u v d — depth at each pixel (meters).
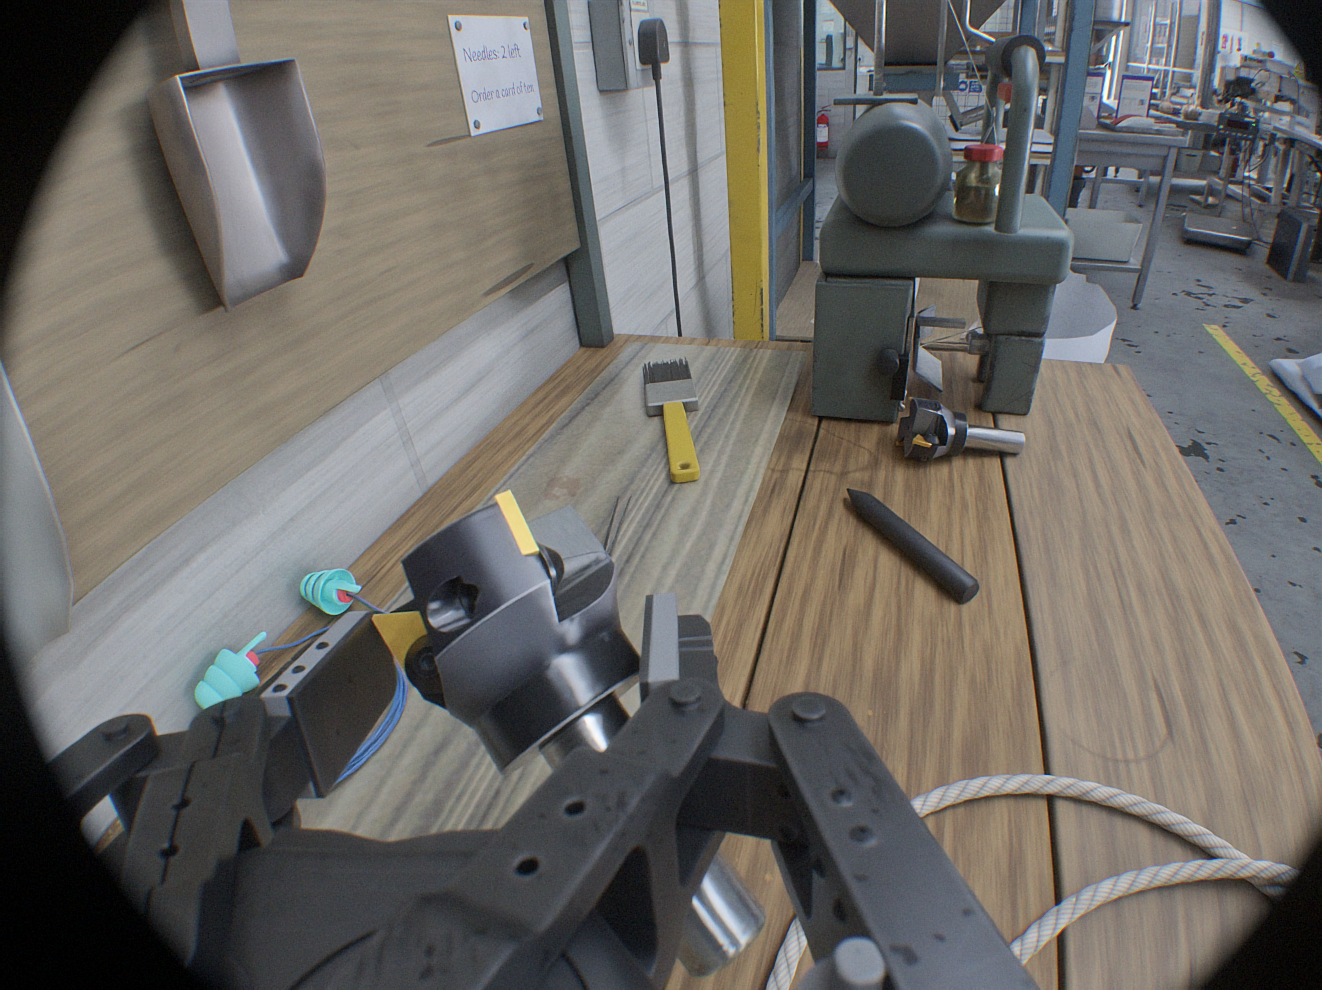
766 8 1.260
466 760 0.310
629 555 0.434
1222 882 0.227
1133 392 0.583
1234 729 0.288
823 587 0.401
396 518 0.494
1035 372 0.532
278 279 0.327
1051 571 0.396
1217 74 8.156
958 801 0.272
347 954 0.055
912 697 0.329
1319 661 1.248
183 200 0.260
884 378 0.535
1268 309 3.002
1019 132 0.395
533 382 0.670
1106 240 2.970
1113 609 0.365
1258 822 0.246
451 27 0.441
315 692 0.108
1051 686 0.325
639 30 0.706
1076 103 1.190
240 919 0.057
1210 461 1.927
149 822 0.062
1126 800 0.259
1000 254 0.459
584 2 0.669
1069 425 0.540
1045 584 0.387
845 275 0.512
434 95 0.440
